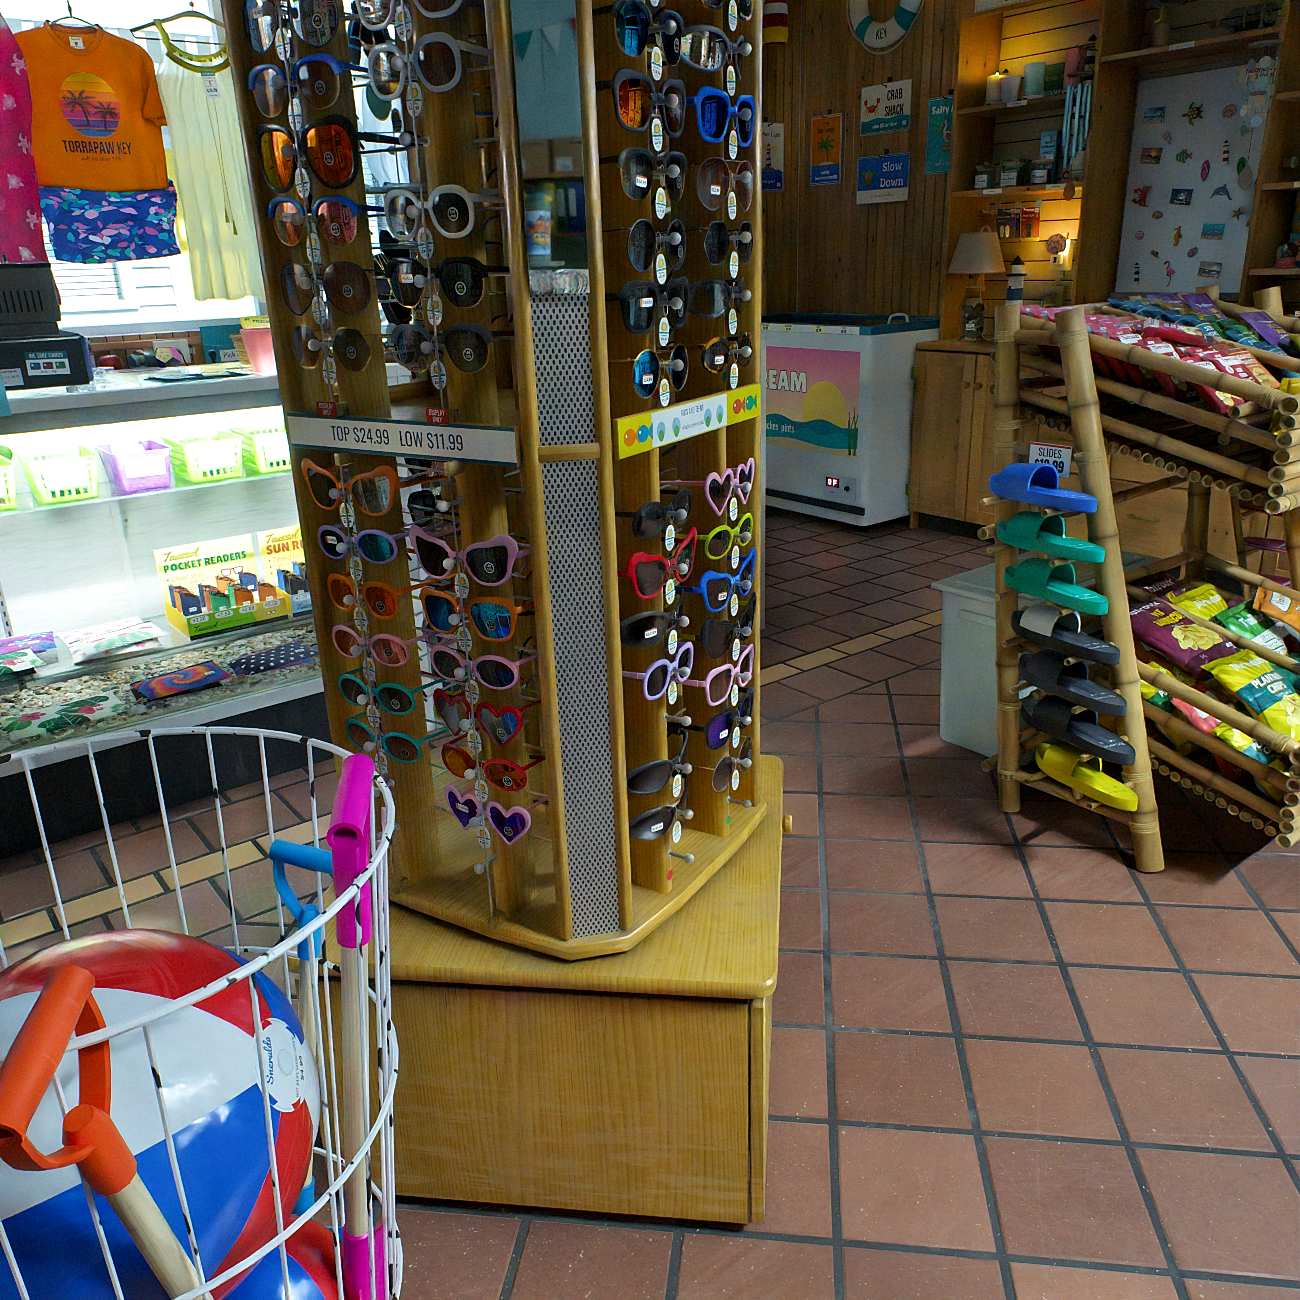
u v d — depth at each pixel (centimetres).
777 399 490.6
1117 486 398.8
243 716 260.9
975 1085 163.6
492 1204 146.0
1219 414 196.1
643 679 122.7
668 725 139.1
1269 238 364.0
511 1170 140.9
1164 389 199.0
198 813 253.2
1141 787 212.9
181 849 237.5
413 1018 134.4
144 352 377.7
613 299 107.7
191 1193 80.2
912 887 214.1
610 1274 135.4
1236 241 384.2
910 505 477.3
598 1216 143.6
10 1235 75.8
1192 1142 152.2
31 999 83.7
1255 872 215.5
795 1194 145.9
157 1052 82.0
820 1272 134.8
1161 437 198.4
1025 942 196.3
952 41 455.4
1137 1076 164.4
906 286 502.3
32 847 239.2
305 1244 107.2
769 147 519.0
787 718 292.7
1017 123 439.9
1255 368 208.9
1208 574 385.9
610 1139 137.0
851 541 465.3
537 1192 141.7
